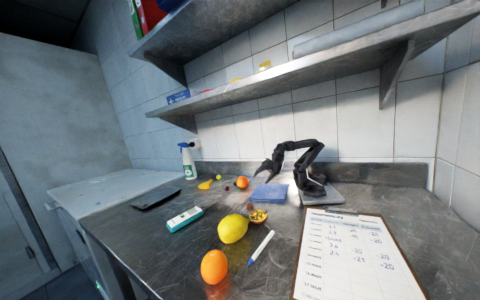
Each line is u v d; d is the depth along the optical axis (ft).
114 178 4.735
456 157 1.488
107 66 5.488
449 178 1.581
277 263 1.145
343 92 2.088
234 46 2.751
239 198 2.259
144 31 2.419
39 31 5.875
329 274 0.999
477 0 0.850
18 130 4.228
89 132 5.443
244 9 2.074
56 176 4.775
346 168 2.209
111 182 4.285
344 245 1.196
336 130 2.242
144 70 4.370
